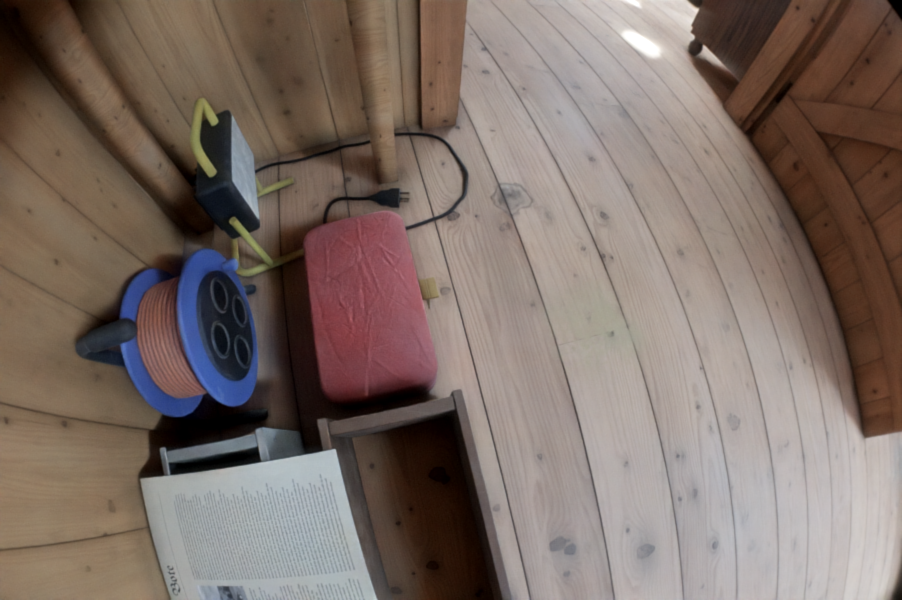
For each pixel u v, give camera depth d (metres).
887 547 0.374
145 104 0.434
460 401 0.413
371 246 0.533
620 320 0.602
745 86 0.690
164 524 0.355
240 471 0.381
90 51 0.215
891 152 0.266
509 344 0.588
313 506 0.374
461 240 0.639
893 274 0.376
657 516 0.505
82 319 0.331
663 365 0.579
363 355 0.488
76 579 0.195
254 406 0.553
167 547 0.346
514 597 0.473
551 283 0.619
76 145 0.298
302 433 0.546
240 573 0.345
